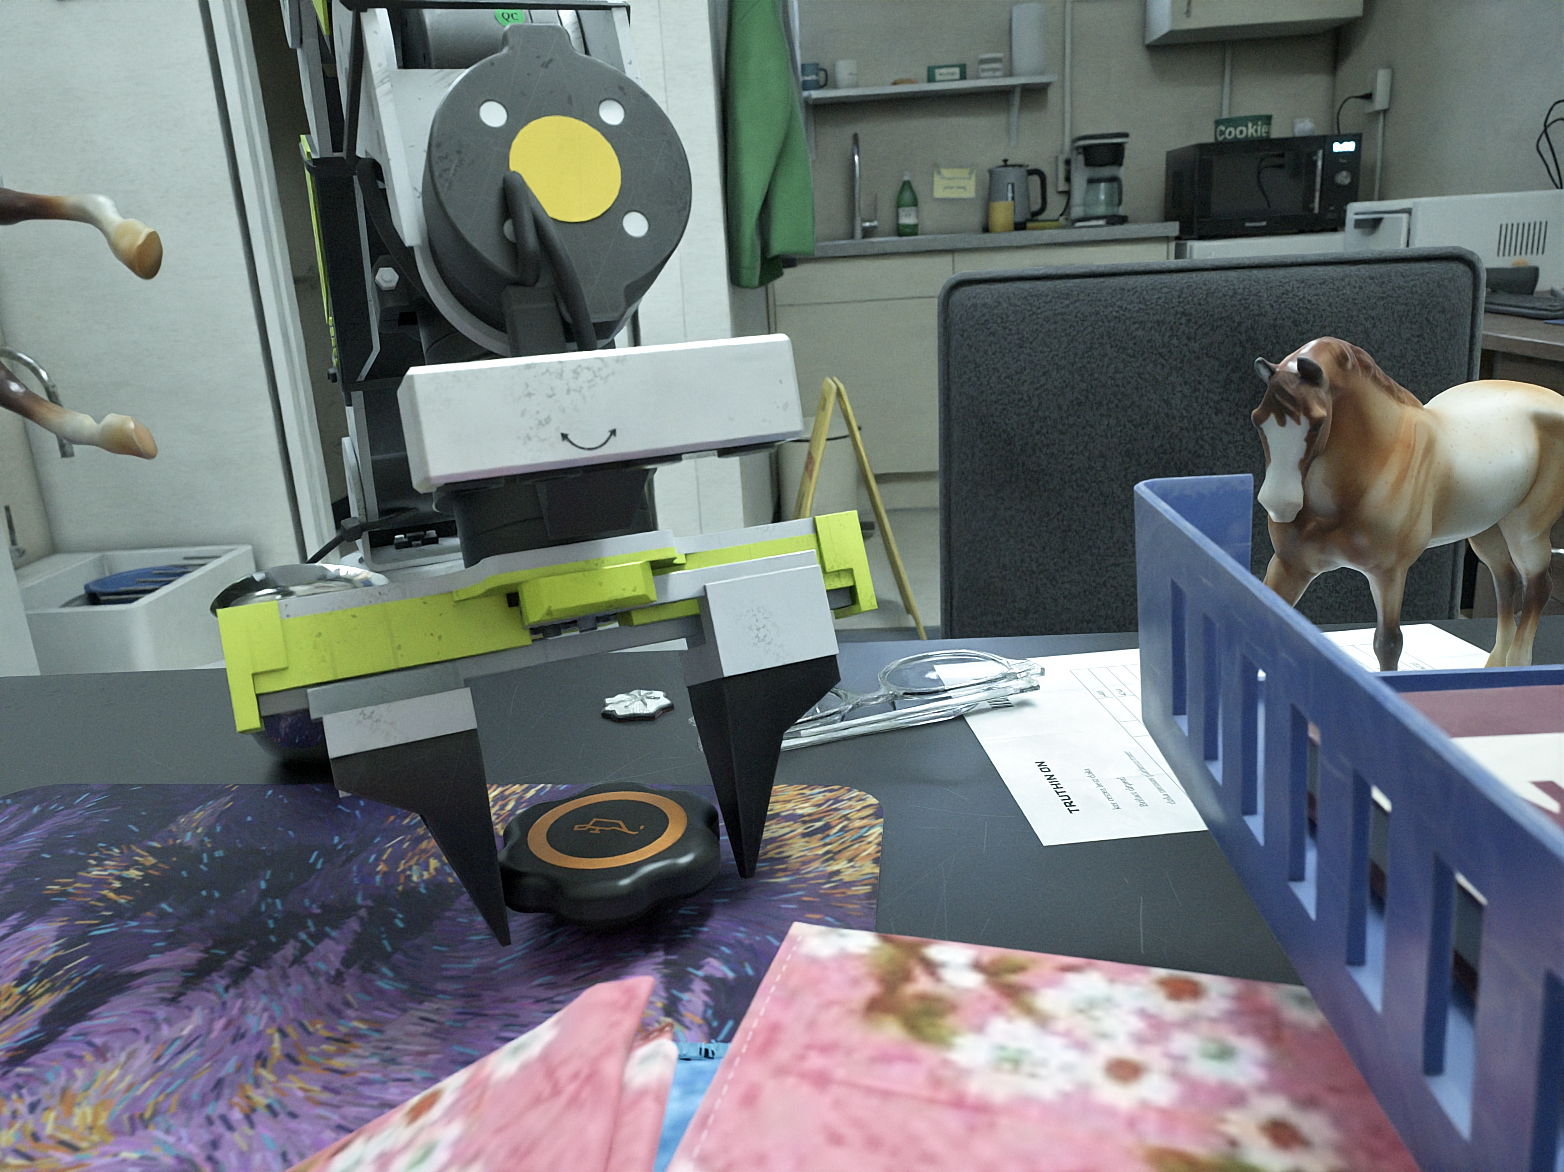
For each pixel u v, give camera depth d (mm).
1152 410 986
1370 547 387
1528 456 403
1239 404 970
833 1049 206
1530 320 1943
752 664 343
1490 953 133
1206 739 244
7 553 1946
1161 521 263
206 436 2706
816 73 4049
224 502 2749
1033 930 334
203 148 2525
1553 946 120
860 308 3833
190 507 2757
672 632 352
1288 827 197
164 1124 277
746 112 2495
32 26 2473
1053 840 382
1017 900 350
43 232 2593
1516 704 254
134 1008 322
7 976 340
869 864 372
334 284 594
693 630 355
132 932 359
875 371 3888
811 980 227
